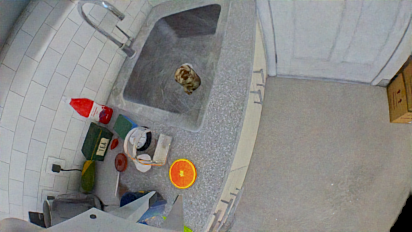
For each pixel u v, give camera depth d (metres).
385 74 0.331
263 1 0.569
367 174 0.332
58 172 0.477
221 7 0.507
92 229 0.071
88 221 0.080
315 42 0.634
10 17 0.265
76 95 0.580
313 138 0.759
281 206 0.688
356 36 0.393
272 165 0.871
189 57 0.739
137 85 0.698
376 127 0.398
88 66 0.613
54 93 0.502
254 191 0.858
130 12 0.749
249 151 0.766
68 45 0.529
